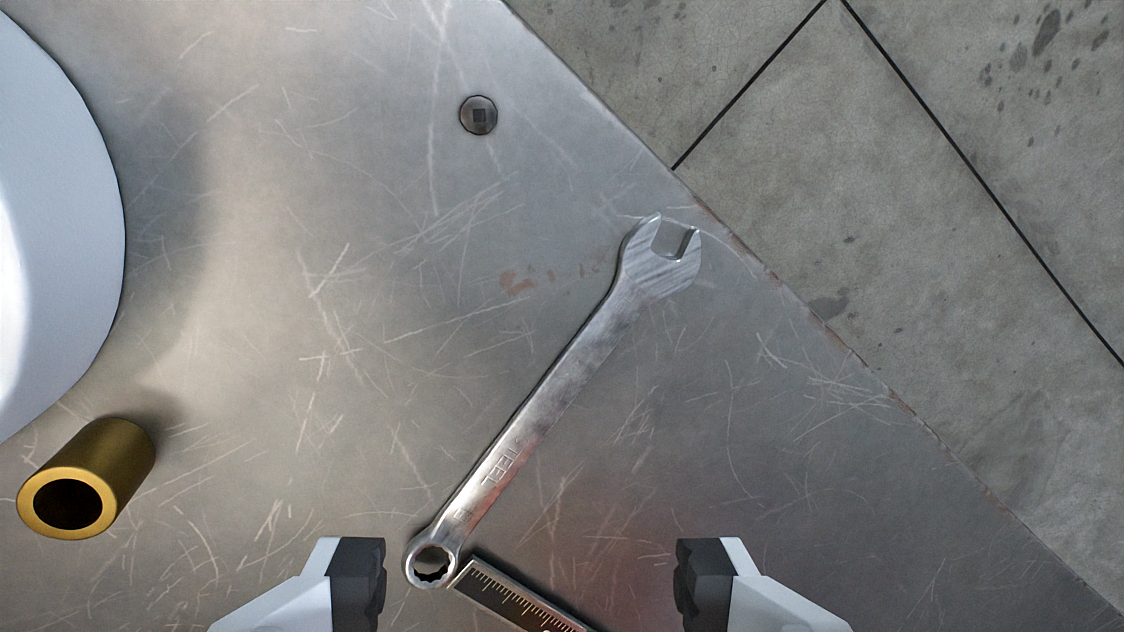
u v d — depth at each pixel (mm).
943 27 1159
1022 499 1548
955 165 1246
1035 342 1411
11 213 142
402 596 252
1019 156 1266
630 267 221
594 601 269
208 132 191
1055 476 1545
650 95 1103
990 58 1193
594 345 228
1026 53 1203
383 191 205
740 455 260
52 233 155
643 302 227
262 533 233
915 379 1382
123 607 233
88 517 195
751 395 253
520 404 236
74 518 194
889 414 267
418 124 201
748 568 147
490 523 249
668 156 1141
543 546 257
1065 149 1279
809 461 267
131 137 188
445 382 229
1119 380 1486
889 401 265
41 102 162
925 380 1387
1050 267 1359
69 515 194
